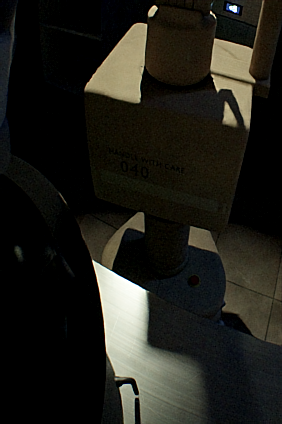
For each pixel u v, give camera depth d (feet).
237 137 2.021
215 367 1.073
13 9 0.210
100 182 2.398
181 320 1.178
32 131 5.757
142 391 0.948
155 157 2.186
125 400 0.906
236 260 4.912
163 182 2.309
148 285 3.420
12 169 0.611
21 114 6.009
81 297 0.477
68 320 0.444
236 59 2.584
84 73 6.649
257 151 5.652
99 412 0.359
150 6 4.745
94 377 0.393
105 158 2.249
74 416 0.339
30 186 0.597
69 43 6.511
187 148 2.112
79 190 5.117
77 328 0.439
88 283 0.499
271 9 2.063
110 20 5.058
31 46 5.895
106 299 1.157
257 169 5.824
